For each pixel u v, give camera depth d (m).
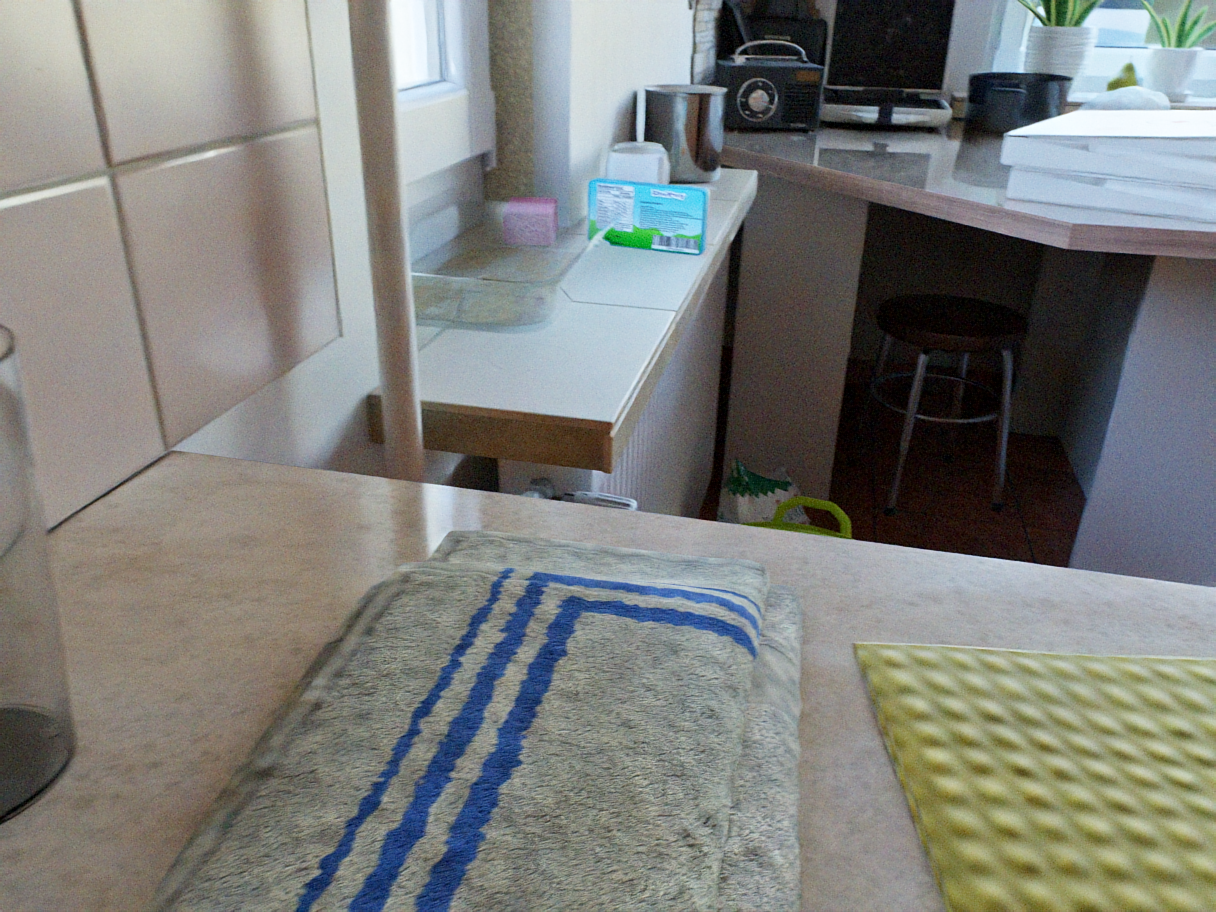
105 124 0.454
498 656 0.326
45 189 0.426
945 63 2.508
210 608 0.401
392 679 0.314
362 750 0.285
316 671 0.337
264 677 0.362
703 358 1.832
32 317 0.426
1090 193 1.520
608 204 1.195
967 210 1.572
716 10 2.356
